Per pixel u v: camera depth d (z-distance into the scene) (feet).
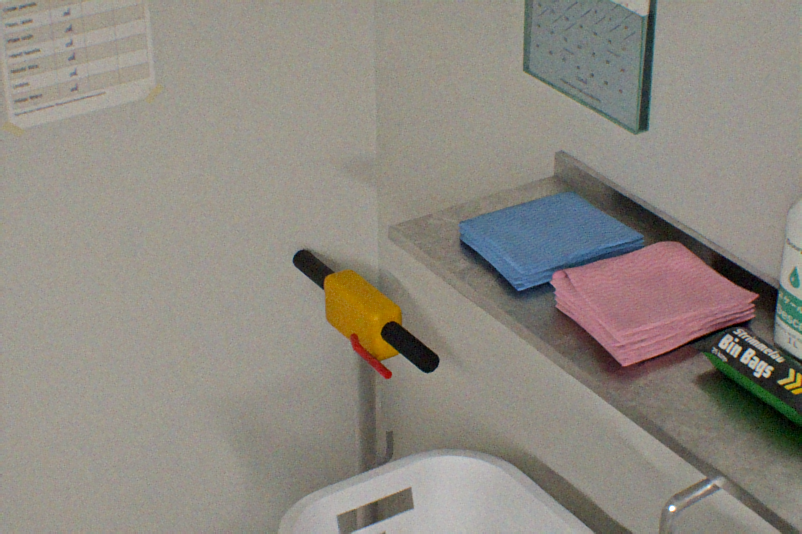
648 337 6.537
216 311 8.991
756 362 6.228
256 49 8.475
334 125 8.905
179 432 9.185
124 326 8.728
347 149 9.010
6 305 8.322
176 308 8.850
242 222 8.849
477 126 8.254
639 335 6.499
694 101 6.913
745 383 6.275
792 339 6.379
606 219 7.291
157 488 9.260
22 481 8.784
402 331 8.216
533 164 7.958
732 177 6.851
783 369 6.159
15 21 7.754
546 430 8.491
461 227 7.241
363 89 8.909
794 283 6.288
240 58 8.448
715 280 6.793
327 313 8.615
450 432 9.286
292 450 9.653
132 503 9.212
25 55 7.846
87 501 9.051
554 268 7.008
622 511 8.138
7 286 8.283
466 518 7.818
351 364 9.624
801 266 6.231
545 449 8.547
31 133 8.022
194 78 8.359
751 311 6.730
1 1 7.681
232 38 8.379
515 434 8.742
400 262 9.227
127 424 8.985
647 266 6.887
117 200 8.409
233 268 8.936
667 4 6.886
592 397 8.083
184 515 9.434
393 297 9.395
